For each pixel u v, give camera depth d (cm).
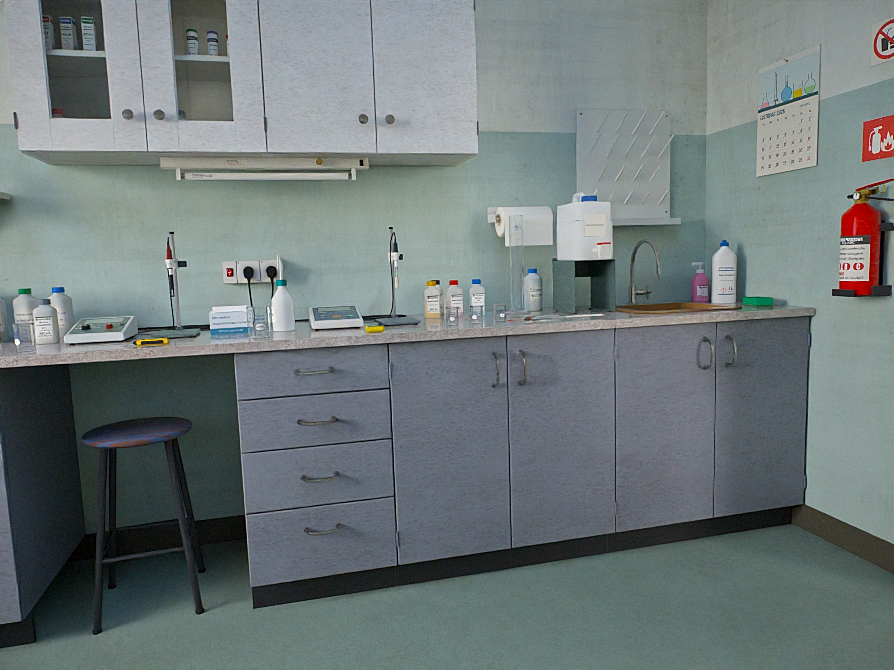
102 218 231.2
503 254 270.2
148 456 243.2
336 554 201.1
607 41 272.2
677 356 224.4
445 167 260.4
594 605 197.6
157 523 219.7
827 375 231.7
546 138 269.8
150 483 244.4
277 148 217.0
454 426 206.6
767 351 233.6
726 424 232.3
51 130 199.9
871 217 201.1
